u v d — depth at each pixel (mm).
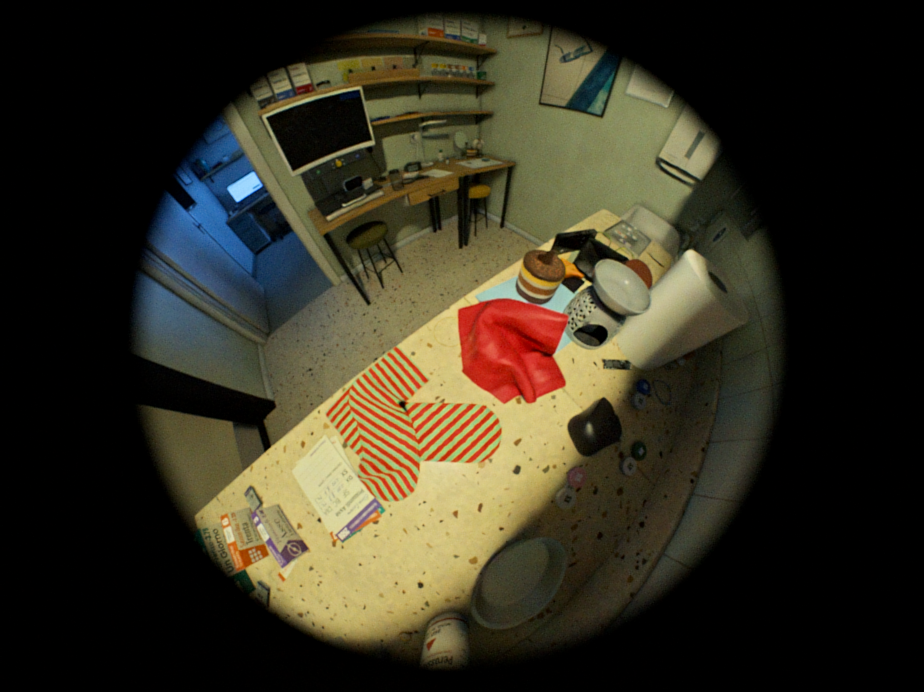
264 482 211
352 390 290
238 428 769
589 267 381
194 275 660
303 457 239
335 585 144
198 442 468
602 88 476
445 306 1450
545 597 126
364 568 165
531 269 306
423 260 1703
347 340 1340
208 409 619
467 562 176
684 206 604
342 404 284
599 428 225
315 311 1485
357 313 1450
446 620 119
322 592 134
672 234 725
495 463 245
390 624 119
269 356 1289
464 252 1740
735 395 153
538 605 120
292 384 1179
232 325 996
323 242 1228
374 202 911
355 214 881
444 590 154
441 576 165
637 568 109
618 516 185
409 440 258
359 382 297
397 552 182
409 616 129
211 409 636
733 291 141
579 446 233
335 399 289
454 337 338
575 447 242
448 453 251
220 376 718
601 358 311
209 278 808
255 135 445
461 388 298
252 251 2037
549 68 543
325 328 1397
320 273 1720
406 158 1148
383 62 505
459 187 1206
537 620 119
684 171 476
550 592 128
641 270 295
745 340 174
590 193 1046
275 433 1002
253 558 123
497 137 1210
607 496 204
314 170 622
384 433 262
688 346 194
